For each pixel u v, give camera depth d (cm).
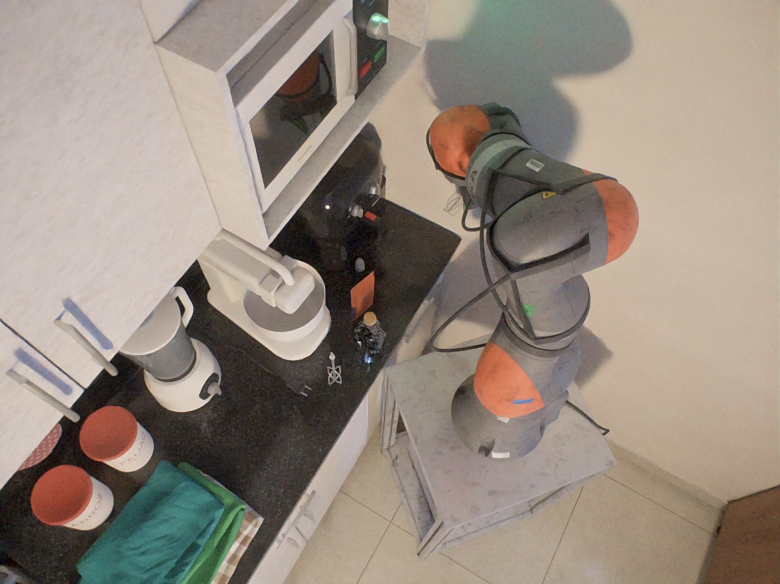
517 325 105.2
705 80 107.4
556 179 96.8
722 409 183.6
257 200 98.0
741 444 193.2
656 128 120.0
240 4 79.3
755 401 172.1
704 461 214.2
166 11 74.6
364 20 108.9
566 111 128.0
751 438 187.7
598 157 133.1
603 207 87.7
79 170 74.2
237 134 84.0
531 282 91.7
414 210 186.0
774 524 190.5
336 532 229.1
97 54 68.5
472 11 120.9
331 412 157.5
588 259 89.0
